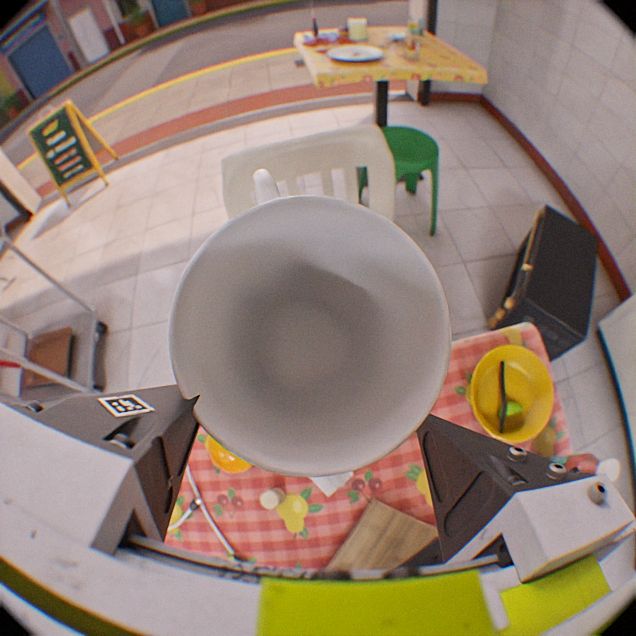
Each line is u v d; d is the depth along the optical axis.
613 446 0.883
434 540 0.311
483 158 1.659
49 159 1.624
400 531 0.329
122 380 1.284
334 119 1.943
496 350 0.397
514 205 1.476
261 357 0.171
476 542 0.060
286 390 0.166
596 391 1.008
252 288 0.139
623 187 0.948
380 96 1.264
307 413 0.138
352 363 0.167
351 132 0.600
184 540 0.356
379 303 0.136
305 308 0.180
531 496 0.052
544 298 0.871
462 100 1.971
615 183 0.996
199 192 1.747
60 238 1.822
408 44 0.828
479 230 1.421
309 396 0.163
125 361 1.324
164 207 1.738
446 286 1.310
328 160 0.643
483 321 1.224
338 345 0.179
